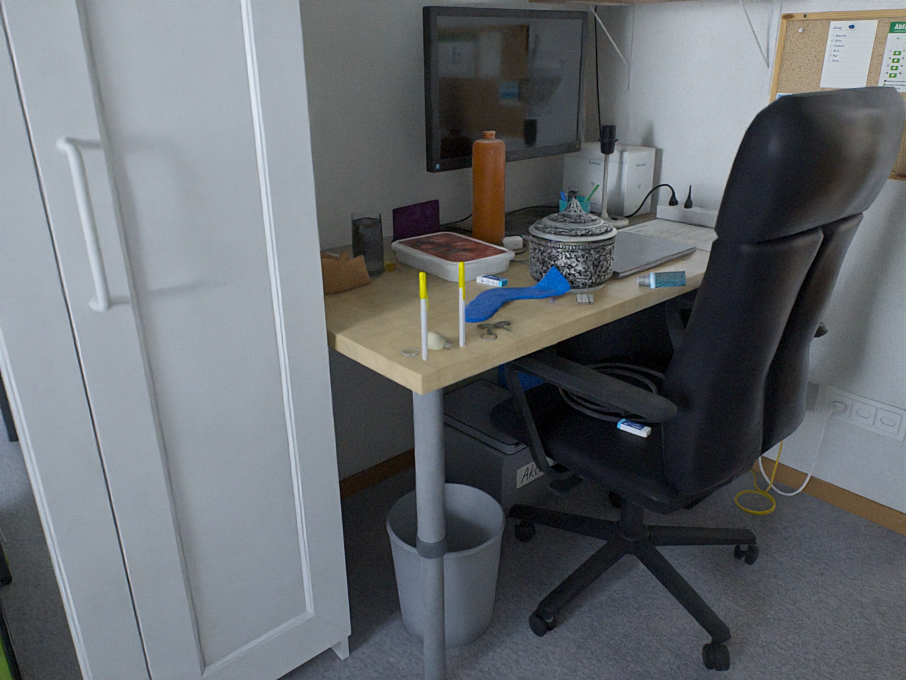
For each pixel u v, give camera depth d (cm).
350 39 170.3
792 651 153.9
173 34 95.8
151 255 101.9
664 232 191.7
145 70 94.8
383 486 213.4
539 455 146.8
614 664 151.2
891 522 191.2
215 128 103.0
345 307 139.3
